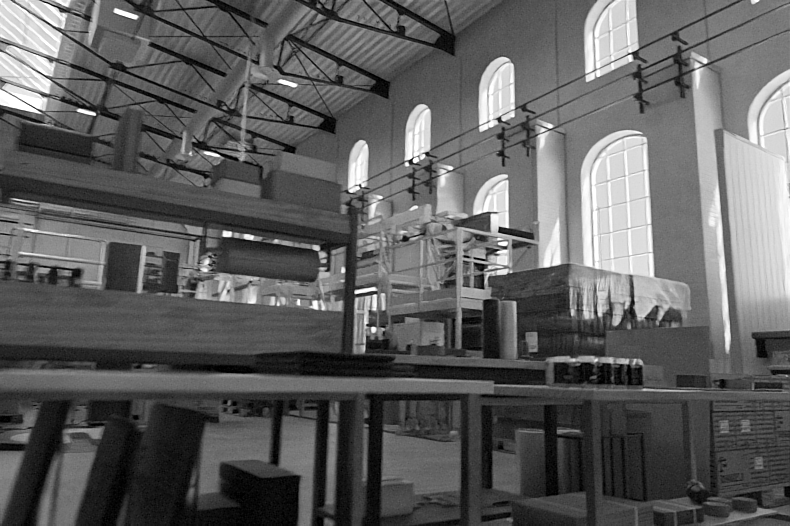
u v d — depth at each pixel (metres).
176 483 2.019
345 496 2.298
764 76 10.974
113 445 2.144
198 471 2.117
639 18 13.415
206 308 2.127
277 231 2.295
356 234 2.493
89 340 1.905
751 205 9.560
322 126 25.316
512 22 16.982
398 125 21.415
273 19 18.210
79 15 20.424
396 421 9.888
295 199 2.402
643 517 2.435
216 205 2.175
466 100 18.298
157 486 2.184
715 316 10.369
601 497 1.988
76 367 10.057
